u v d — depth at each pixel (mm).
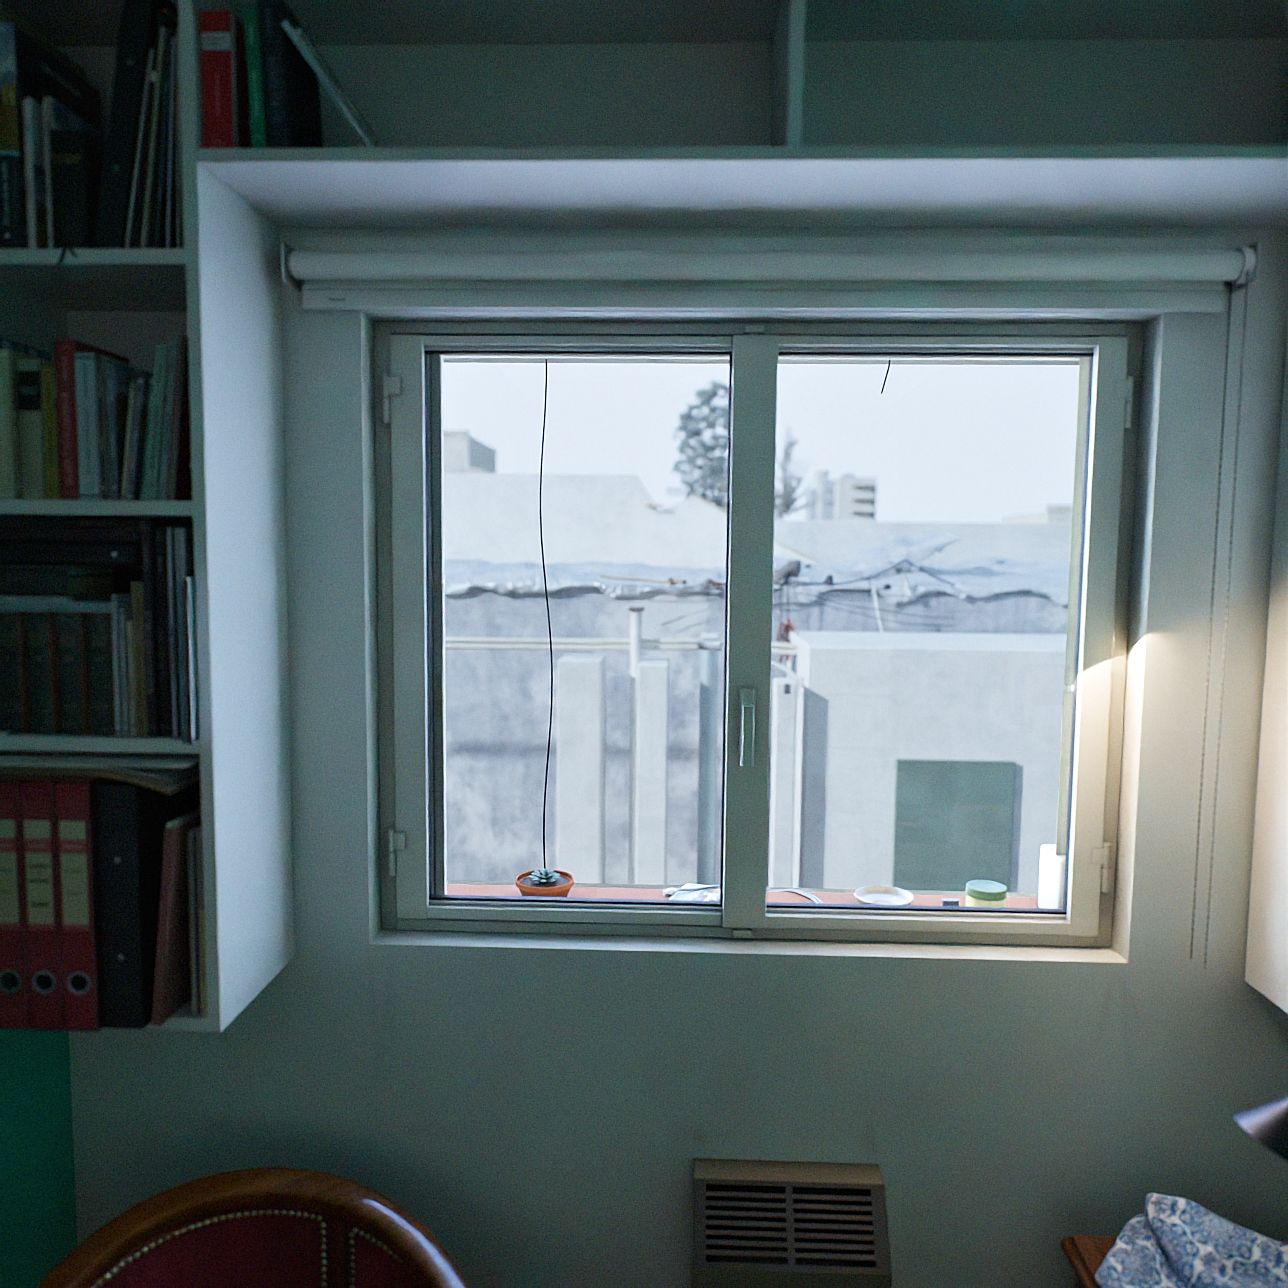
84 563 1428
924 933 1749
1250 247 1525
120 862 1398
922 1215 1731
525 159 1332
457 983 1725
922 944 1748
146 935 1424
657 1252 1755
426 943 1729
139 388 1390
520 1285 1770
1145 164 1320
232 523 1467
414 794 1751
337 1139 1758
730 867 1737
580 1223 1755
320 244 1596
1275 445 1598
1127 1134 1706
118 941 1409
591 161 1331
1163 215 1517
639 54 1578
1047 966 1685
